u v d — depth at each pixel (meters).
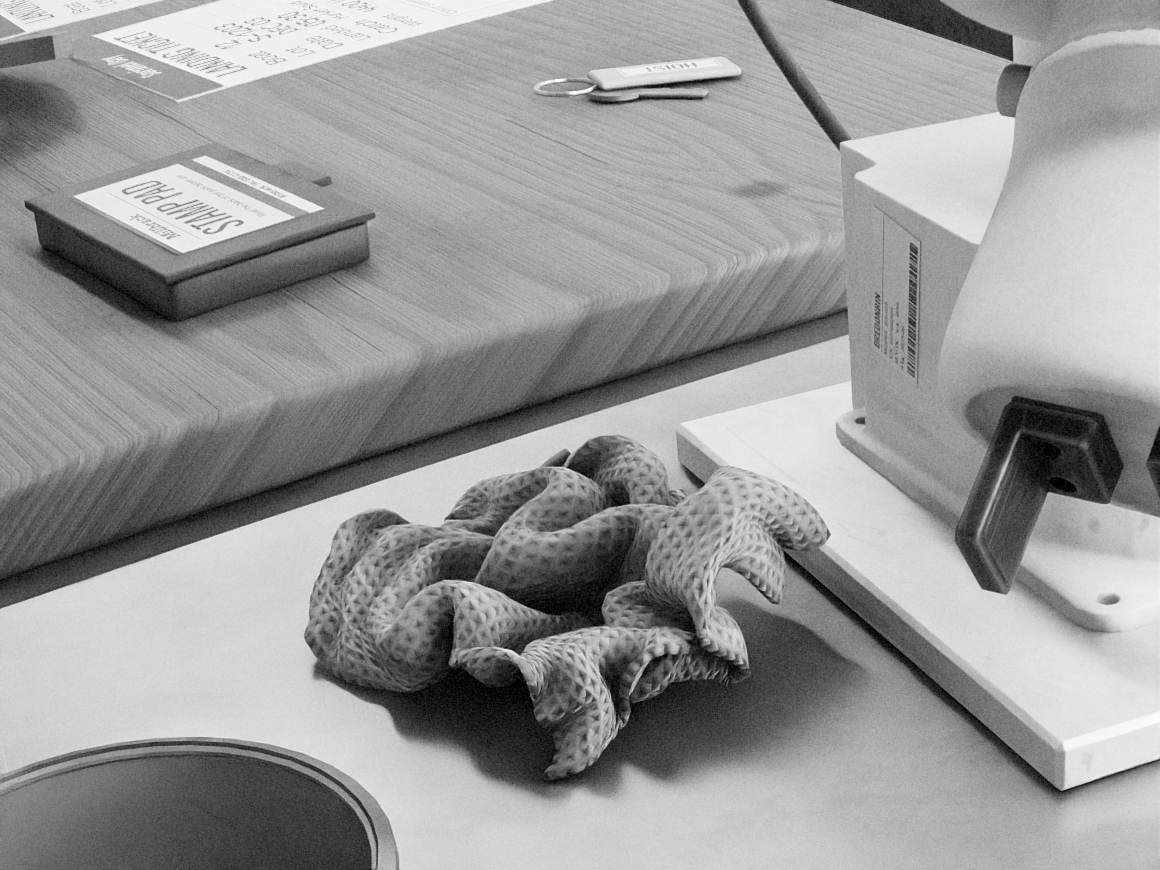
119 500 0.739
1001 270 0.397
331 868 0.420
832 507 0.630
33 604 0.654
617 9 1.083
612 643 0.564
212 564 0.662
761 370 0.735
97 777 0.424
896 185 0.605
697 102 0.958
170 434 0.739
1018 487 0.402
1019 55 0.567
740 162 0.893
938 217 0.585
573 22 1.071
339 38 1.081
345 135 0.962
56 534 0.733
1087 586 0.576
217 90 1.034
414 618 0.579
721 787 0.552
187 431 0.741
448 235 0.855
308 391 0.756
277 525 0.678
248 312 0.812
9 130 1.022
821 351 0.744
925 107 0.933
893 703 0.574
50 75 1.088
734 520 0.568
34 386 0.778
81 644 0.633
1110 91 0.393
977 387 0.399
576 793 0.555
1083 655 0.560
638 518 0.597
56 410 0.760
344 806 0.406
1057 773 0.535
